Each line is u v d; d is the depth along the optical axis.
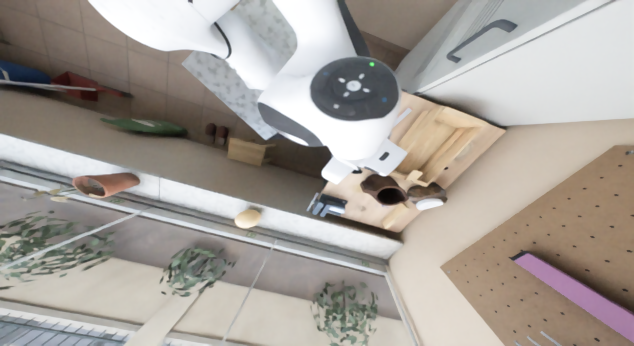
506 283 0.377
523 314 0.333
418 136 0.479
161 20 0.221
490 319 0.371
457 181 0.656
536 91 0.347
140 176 0.637
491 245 0.438
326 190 0.708
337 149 0.183
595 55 0.233
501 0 0.341
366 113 0.110
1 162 0.633
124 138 1.040
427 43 0.715
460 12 0.530
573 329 0.277
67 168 0.635
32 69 1.263
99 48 1.219
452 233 0.568
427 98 0.561
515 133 0.542
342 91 0.110
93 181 0.556
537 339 0.304
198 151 1.244
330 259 0.707
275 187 1.057
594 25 0.198
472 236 0.505
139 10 0.206
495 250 0.425
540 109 0.407
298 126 0.165
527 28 0.239
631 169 0.302
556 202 0.368
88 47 1.219
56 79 1.271
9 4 1.123
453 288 0.482
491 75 0.344
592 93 0.303
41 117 0.951
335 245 0.768
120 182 0.578
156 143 1.130
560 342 0.282
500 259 0.407
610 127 0.361
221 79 0.547
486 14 0.369
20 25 1.175
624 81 0.258
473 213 0.537
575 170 0.377
